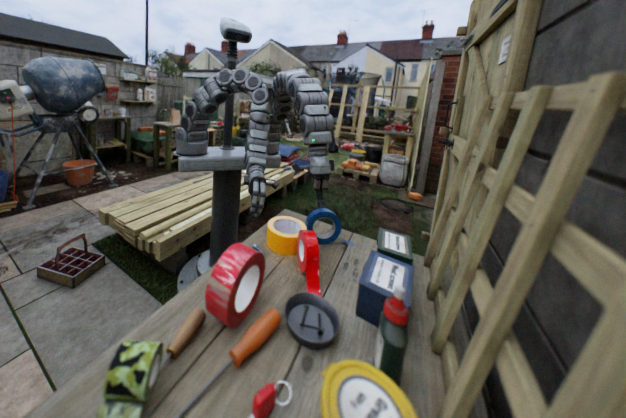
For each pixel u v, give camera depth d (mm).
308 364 364
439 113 3271
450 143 1338
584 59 316
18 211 2125
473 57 1202
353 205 2740
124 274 1498
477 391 264
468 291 610
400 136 4128
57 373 962
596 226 258
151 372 319
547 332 306
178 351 359
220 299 379
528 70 468
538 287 338
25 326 1136
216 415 298
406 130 4084
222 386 328
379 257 526
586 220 272
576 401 148
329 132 674
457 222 467
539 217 233
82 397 305
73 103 2502
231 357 359
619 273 159
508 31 841
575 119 225
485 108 527
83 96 2565
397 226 2372
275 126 1322
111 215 1678
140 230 1522
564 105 270
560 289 295
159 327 403
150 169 3512
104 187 2768
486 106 526
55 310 1228
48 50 3075
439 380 355
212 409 303
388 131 4121
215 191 1353
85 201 2401
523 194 296
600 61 288
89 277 1454
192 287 491
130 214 1687
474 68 1146
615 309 142
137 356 302
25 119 2981
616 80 198
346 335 414
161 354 334
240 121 5917
